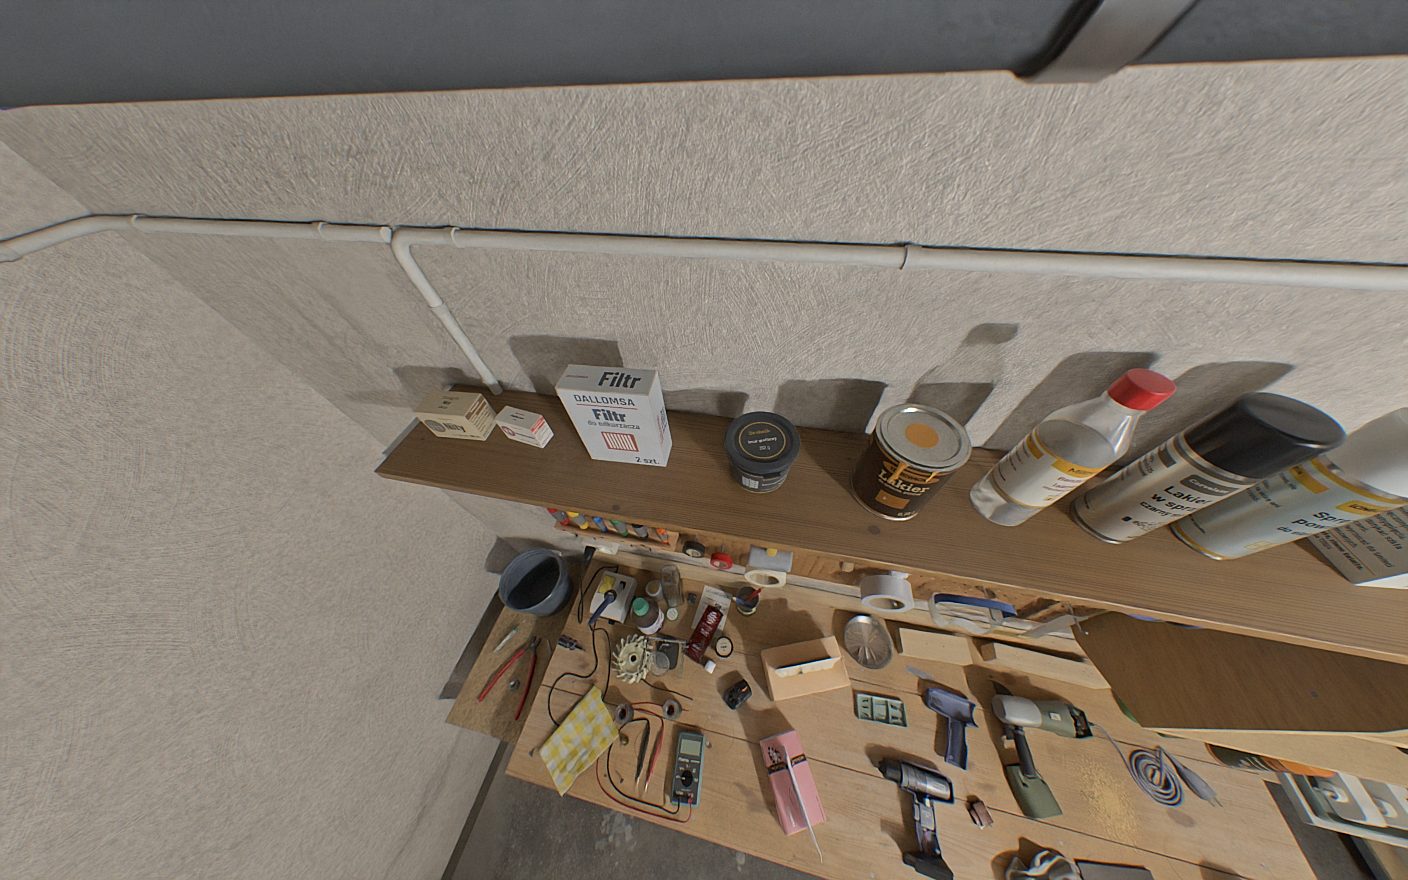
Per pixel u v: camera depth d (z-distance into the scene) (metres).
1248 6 0.081
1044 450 0.363
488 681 1.243
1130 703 0.754
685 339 0.489
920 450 0.389
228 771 0.766
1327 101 0.231
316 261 0.517
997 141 0.277
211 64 0.133
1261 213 0.278
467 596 1.359
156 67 0.137
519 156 0.355
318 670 0.906
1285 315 0.326
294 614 0.842
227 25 0.119
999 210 0.310
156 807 0.674
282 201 0.451
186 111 0.388
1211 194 0.275
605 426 0.478
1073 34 0.089
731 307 0.436
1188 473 0.342
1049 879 0.830
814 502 0.485
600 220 0.387
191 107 0.384
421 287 0.491
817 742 1.006
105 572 0.587
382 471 0.555
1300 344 0.341
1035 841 0.872
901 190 0.313
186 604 0.677
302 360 0.734
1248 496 0.373
